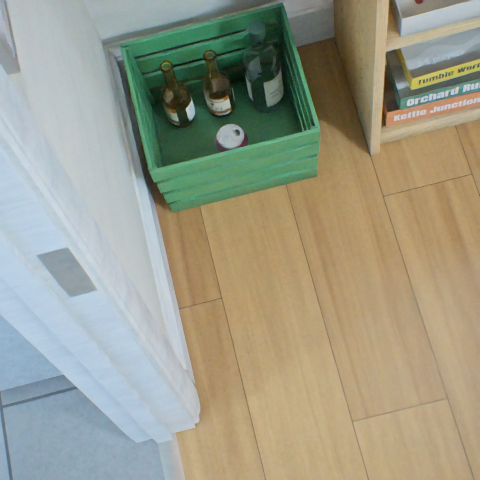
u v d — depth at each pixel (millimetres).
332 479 2114
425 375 2169
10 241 1146
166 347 1805
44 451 2186
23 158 1016
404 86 2220
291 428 2156
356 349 2200
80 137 1542
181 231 2327
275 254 2288
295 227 2305
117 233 1686
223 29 2249
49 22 1537
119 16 2228
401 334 2202
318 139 2152
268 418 2167
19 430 2206
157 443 2170
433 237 2269
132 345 1583
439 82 2215
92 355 1541
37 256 1202
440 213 2286
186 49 2282
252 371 2204
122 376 1697
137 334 1567
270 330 2230
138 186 2194
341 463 2123
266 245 2297
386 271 2252
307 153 2207
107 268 1358
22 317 1369
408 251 2263
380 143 2350
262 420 2167
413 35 1943
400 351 2190
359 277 2253
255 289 2265
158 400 1909
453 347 2183
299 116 2346
